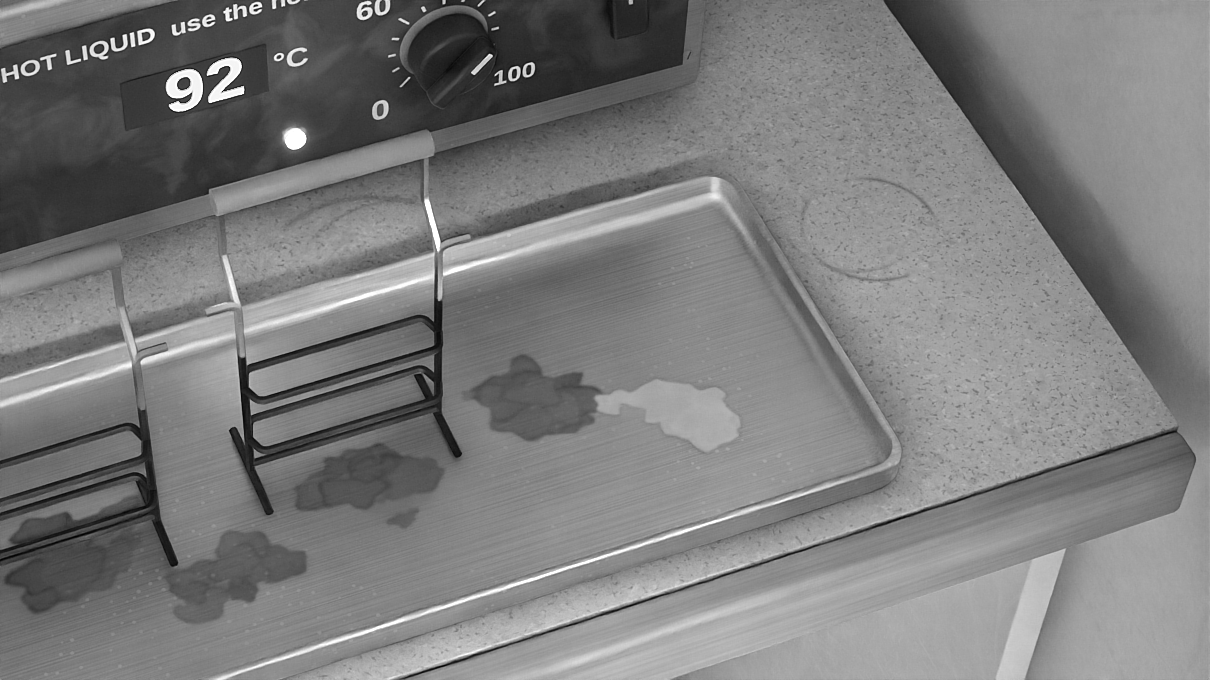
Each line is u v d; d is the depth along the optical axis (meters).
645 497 1.072
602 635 1.040
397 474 1.080
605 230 1.149
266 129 1.109
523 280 1.135
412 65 1.097
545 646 1.038
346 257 1.147
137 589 1.050
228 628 1.040
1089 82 1.176
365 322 1.123
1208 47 1.072
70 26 1.026
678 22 1.145
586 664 1.038
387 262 1.145
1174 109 1.114
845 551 1.061
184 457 1.085
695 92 1.200
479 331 1.120
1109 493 1.081
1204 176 1.108
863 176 1.172
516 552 1.058
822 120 1.191
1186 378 1.178
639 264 1.140
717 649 1.065
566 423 1.093
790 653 1.556
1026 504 1.073
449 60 1.092
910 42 1.219
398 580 1.051
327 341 1.046
